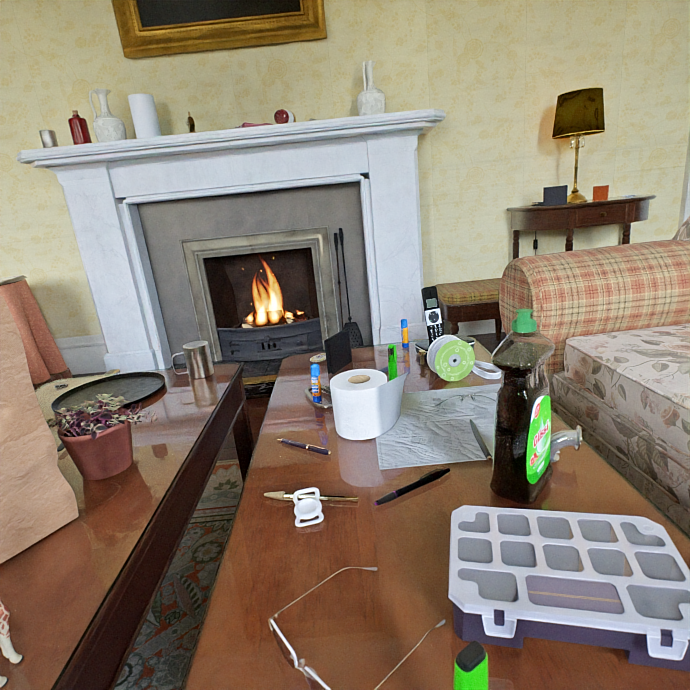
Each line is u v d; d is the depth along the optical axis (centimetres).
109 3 232.7
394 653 45.6
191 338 280.8
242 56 241.3
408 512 65.7
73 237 266.8
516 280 142.9
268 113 249.8
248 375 252.6
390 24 238.6
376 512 66.4
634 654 41.2
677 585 42.6
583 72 247.7
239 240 263.0
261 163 239.3
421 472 74.9
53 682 46.1
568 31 241.7
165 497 75.3
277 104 248.6
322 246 265.0
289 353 275.9
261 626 50.0
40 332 243.4
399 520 64.3
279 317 291.9
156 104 247.1
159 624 103.0
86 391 125.0
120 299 256.2
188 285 269.9
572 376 131.5
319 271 267.5
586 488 67.0
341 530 63.5
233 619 51.2
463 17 238.5
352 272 271.1
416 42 241.4
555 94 250.6
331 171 241.3
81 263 271.4
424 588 52.7
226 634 49.5
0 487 61.5
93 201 240.2
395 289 258.5
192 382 126.7
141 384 126.2
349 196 258.2
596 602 41.9
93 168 235.0
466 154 258.6
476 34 241.0
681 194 268.3
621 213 235.5
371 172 239.4
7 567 62.8
